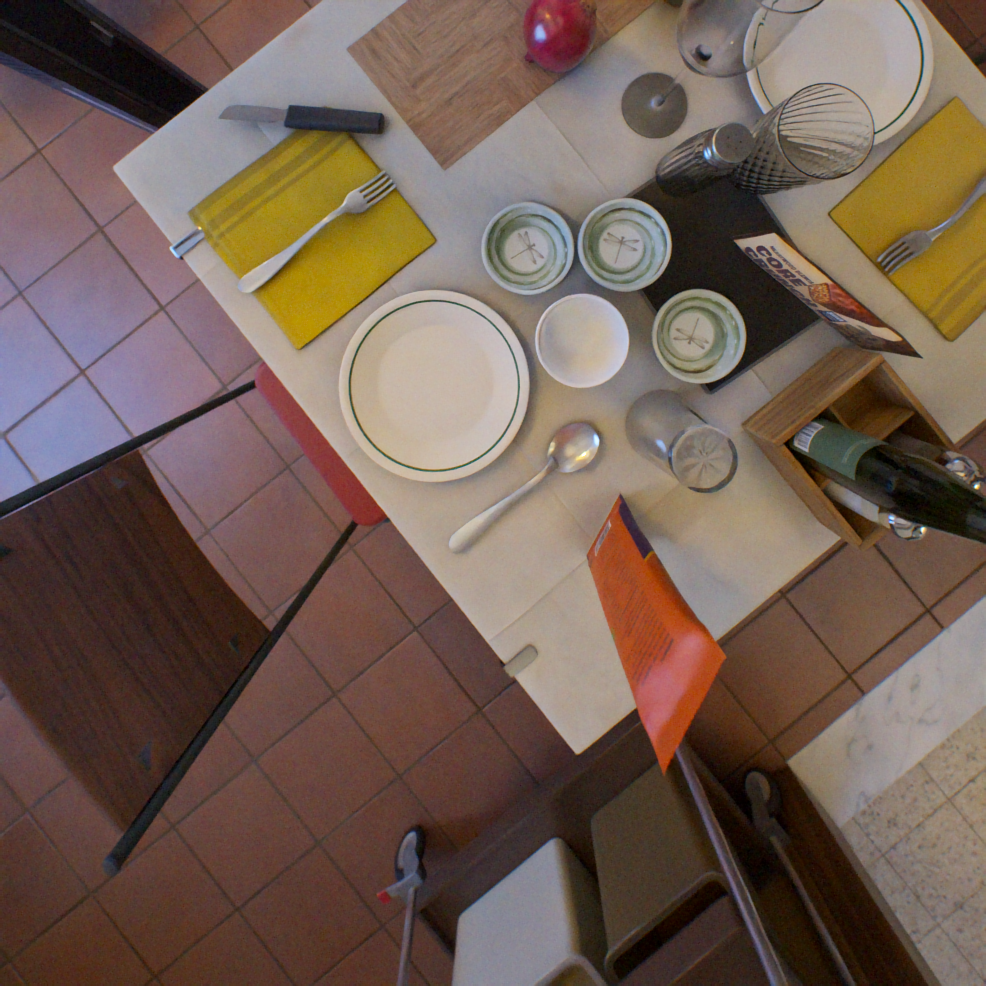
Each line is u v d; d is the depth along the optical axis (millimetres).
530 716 1166
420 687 1168
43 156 1197
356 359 420
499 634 430
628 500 433
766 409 427
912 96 425
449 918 1005
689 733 1167
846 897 924
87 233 1193
